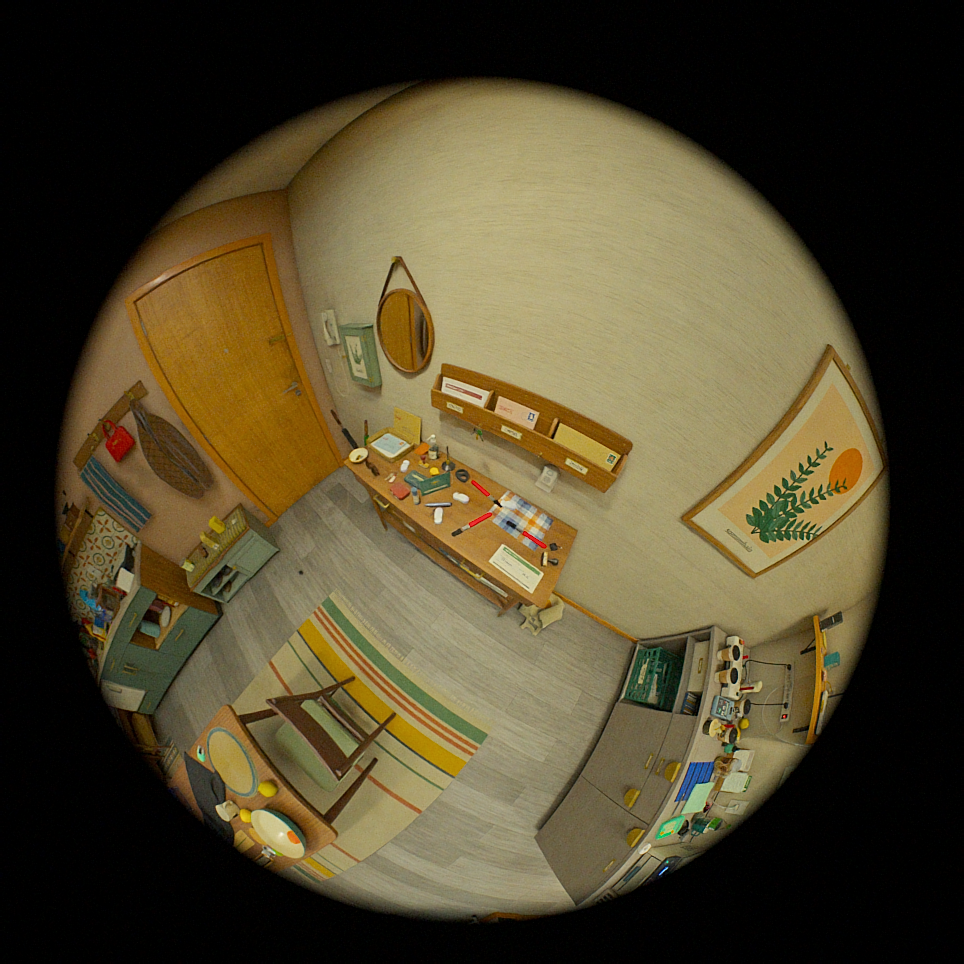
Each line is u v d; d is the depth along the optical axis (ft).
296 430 4.769
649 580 2.657
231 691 2.202
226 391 2.633
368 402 4.213
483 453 3.218
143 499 1.450
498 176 0.629
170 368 1.272
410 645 3.956
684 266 0.565
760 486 0.964
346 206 1.121
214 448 2.903
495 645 4.109
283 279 2.251
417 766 2.347
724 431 1.070
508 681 3.633
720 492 1.302
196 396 2.055
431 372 2.706
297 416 4.592
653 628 3.280
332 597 4.312
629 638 4.049
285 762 1.653
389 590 4.646
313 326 3.436
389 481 3.272
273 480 4.763
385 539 5.436
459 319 1.936
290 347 3.391
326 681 3.142
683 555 2.015
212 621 2.821
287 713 1.244
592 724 2.930
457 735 2.862
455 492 3.262
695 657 2.181
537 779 2.218
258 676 2.717
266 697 2.487
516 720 3.106
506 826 1.451
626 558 2.727
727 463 1.171
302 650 3.418
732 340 0.655
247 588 3.915
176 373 1.439
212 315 1.513
